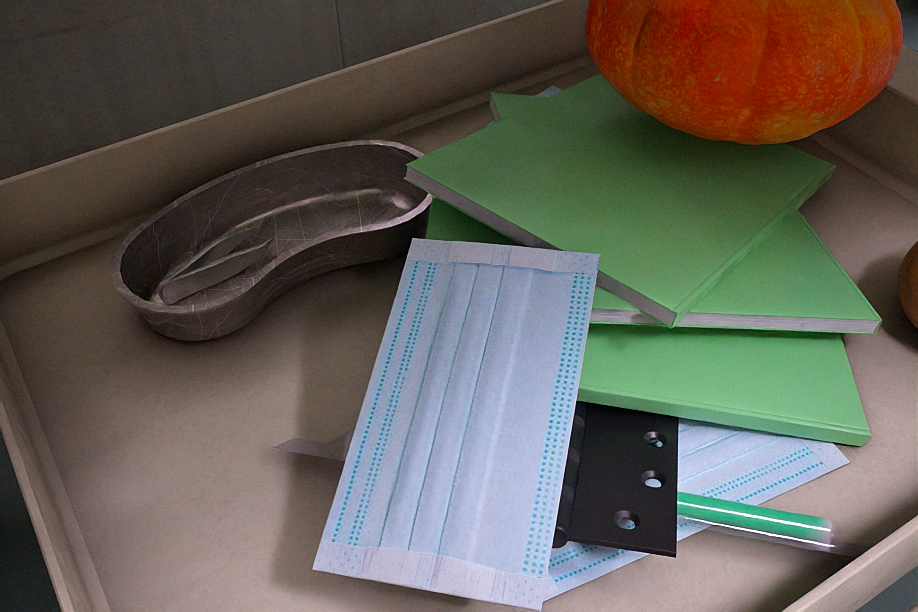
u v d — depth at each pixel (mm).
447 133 648
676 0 487
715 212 509
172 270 541
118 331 515
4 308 530
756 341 476
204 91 843
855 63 480
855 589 359
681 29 483
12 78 744
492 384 413
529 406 407
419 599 397
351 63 912
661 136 576
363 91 617
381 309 524
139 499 436
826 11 473
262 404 476
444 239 495
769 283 478
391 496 393
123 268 501
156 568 410
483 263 452
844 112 506
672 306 431
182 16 789
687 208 508
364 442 410
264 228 571
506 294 440
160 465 450
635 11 505
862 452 448
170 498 436
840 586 340
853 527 418
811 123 496
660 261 460
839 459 443
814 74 475
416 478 394
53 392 484
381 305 526
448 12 939
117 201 567
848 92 489
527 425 402
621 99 611
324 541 386
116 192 563
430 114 660
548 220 474
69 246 565
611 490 404
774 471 440
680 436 453
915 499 428
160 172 571
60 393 484
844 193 591
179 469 448
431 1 919
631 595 397
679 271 456
